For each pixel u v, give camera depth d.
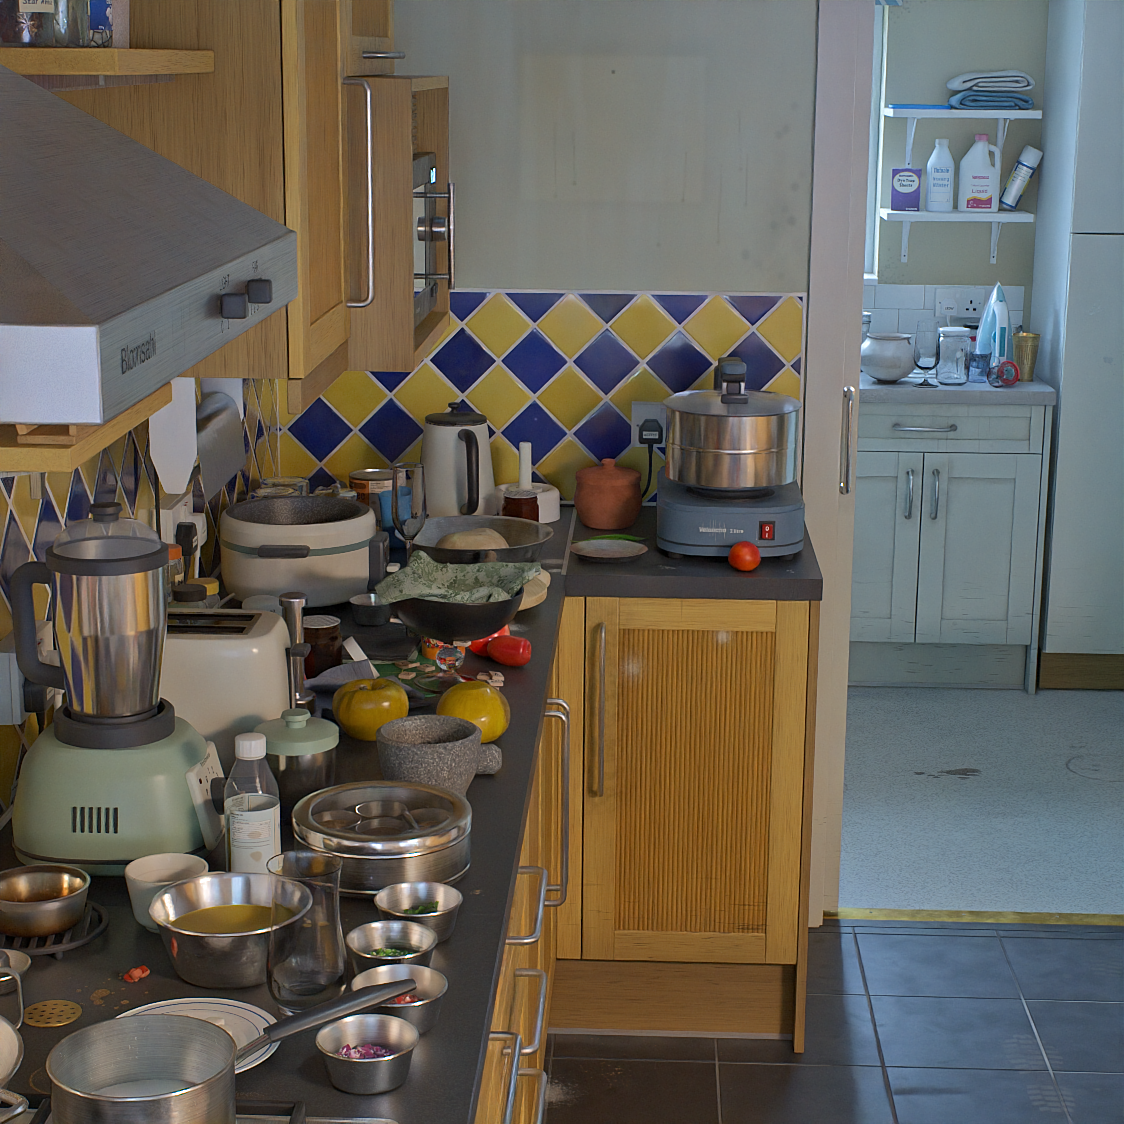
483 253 4.227
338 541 3.414
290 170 2.602
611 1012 4.001
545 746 3.442
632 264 4.220
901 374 6.024
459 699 2.779
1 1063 1.693
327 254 2.863
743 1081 3.832
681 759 3.820
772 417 3.799
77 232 1.203
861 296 4.267
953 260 6.483
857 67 4.165
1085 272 5.915
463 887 2.320
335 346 2.922
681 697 3.794
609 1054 3.931
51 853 2.300
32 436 2.195
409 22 4.130
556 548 3.932
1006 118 6.222
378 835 2.361
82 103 2.593
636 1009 3.997
